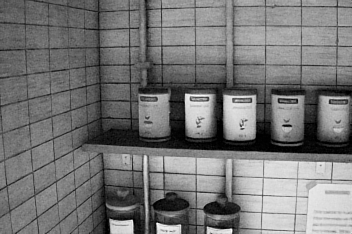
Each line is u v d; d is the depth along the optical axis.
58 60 0.974
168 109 1.075
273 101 1.008
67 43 1.017
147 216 1.219
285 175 1.146
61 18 0.980
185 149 0.986
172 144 1.032
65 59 1.010
